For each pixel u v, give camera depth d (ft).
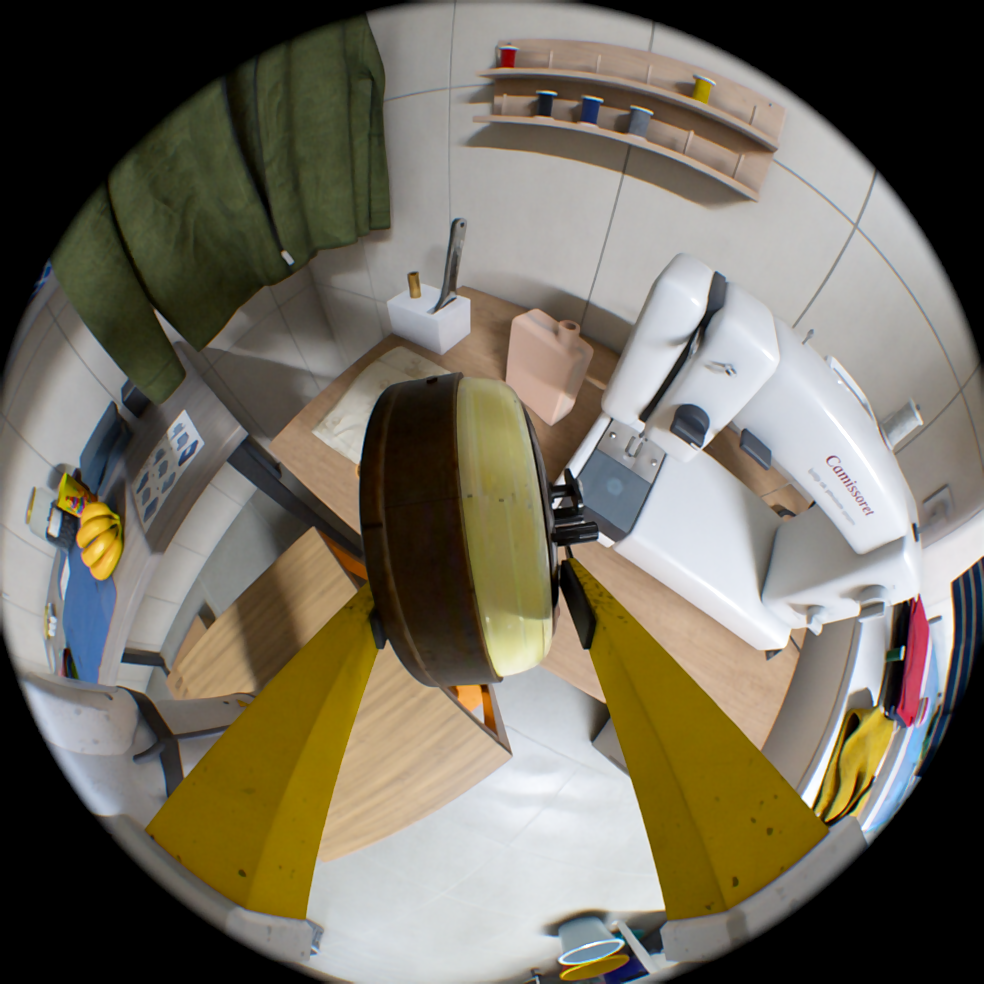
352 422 1.384
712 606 1.018
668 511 1.056
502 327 1.696
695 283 0.448
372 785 1.030
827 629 1.037
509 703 3.062
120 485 1.093
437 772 1.093
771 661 1.026
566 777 2.696
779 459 0.559
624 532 1.036
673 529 1.030
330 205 1.015
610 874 1.919
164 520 1.049
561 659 1.061
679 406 0.652
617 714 0.167
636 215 0.942
